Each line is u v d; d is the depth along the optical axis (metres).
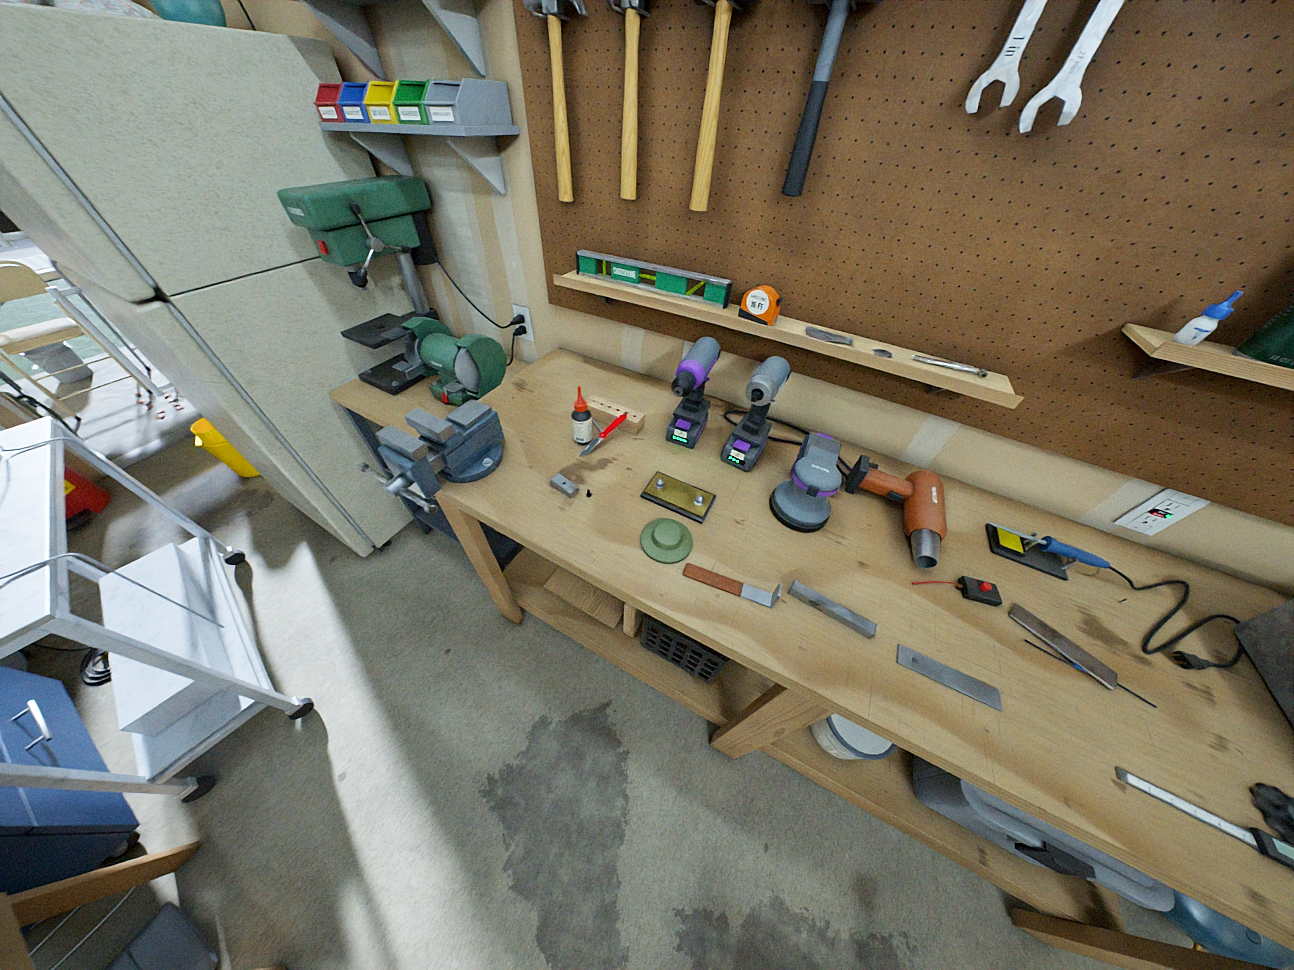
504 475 0.792
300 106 0.870
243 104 0.787
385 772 1.091
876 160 0.568
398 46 0.834
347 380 1.225
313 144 0.919
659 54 0.613
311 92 0.877
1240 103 0.381
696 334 0.923
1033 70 0.440
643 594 0.614
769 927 0.897
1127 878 0.646
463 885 0.930
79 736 0.984
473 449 0.766
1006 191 0.518
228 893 0.888
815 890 0.946
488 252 1.103
